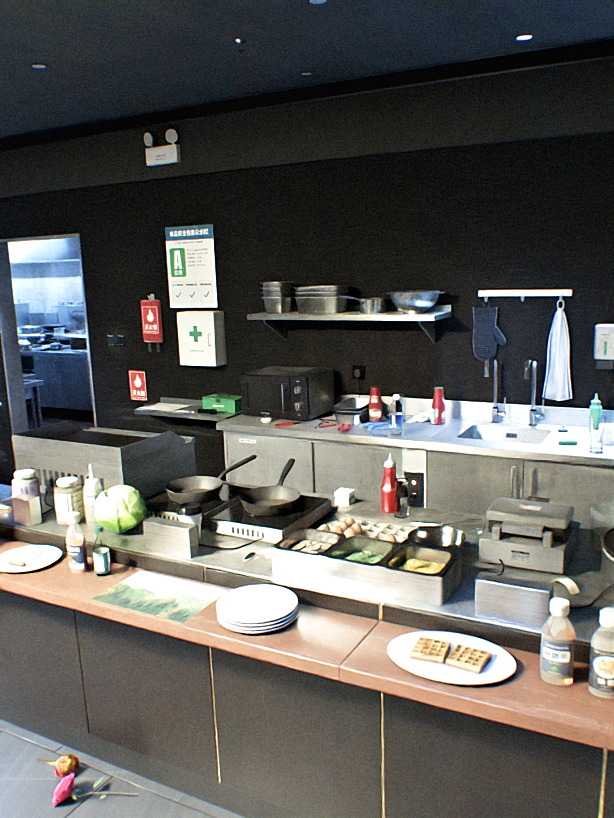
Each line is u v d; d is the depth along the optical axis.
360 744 2.133
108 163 5.095
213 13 2.993
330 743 2.186
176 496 2.701
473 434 4.102
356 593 2.072
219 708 2.378
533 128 3.733
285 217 4.567
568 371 3.902
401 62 3.862
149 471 2.886
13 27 3.043
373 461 4.018
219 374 5.046
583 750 1.805
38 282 13.462
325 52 3.628
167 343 5.212
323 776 2.225
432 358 4.288
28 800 2.543
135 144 4.953
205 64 3.764
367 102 4.125
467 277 4.096
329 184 4.382
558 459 3.437
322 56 3.698
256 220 4.670
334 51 3.616
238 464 2.910
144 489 2.866
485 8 3.039
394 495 2.695
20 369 6.214
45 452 2.934
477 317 4.072
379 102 4.092
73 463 2.868
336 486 4.163
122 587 2.277
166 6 2.886
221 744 2.407
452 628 1.914
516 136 3.781
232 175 4.689
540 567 2.137
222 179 4.731
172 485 2.832
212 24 3.132
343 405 4.328
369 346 4.466
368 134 4.159
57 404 9.079
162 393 5.325
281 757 2.291
